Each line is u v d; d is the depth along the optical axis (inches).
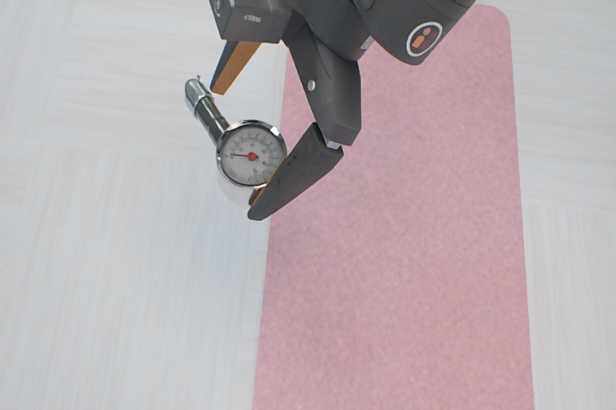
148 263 25.42
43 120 27.58
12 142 27.10
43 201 26.16
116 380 23.64
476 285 25.72
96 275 25.11
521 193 27.56
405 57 16.86
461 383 24.19
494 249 26.36
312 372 24.03
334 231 26.26
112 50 29.15
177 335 24.40
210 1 17.15
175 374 23.84
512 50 30.45
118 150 27.24
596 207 27.51
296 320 24.75
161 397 23.50
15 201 26.09
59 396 23.31
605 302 25.89
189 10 30.26
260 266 25.63
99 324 24.39
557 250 26.64
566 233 26.96
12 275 24.92
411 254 26.06
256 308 24.97
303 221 26.35
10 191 26.25
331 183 27.08
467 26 30.68
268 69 29.24
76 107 27.92
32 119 27.57
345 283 25.43
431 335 24.83
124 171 26.88
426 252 26.14
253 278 25.43
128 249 25.59
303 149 18.57
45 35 29.25
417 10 16.03
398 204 26.89
